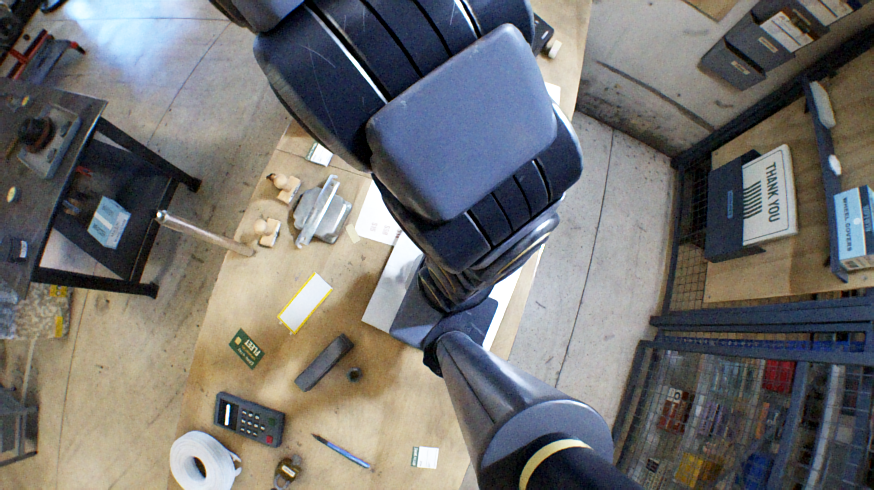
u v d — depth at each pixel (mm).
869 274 498
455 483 603
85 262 1477
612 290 1687
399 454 609
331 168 711
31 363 1280
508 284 672
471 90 69
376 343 649
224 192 1640
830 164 632
